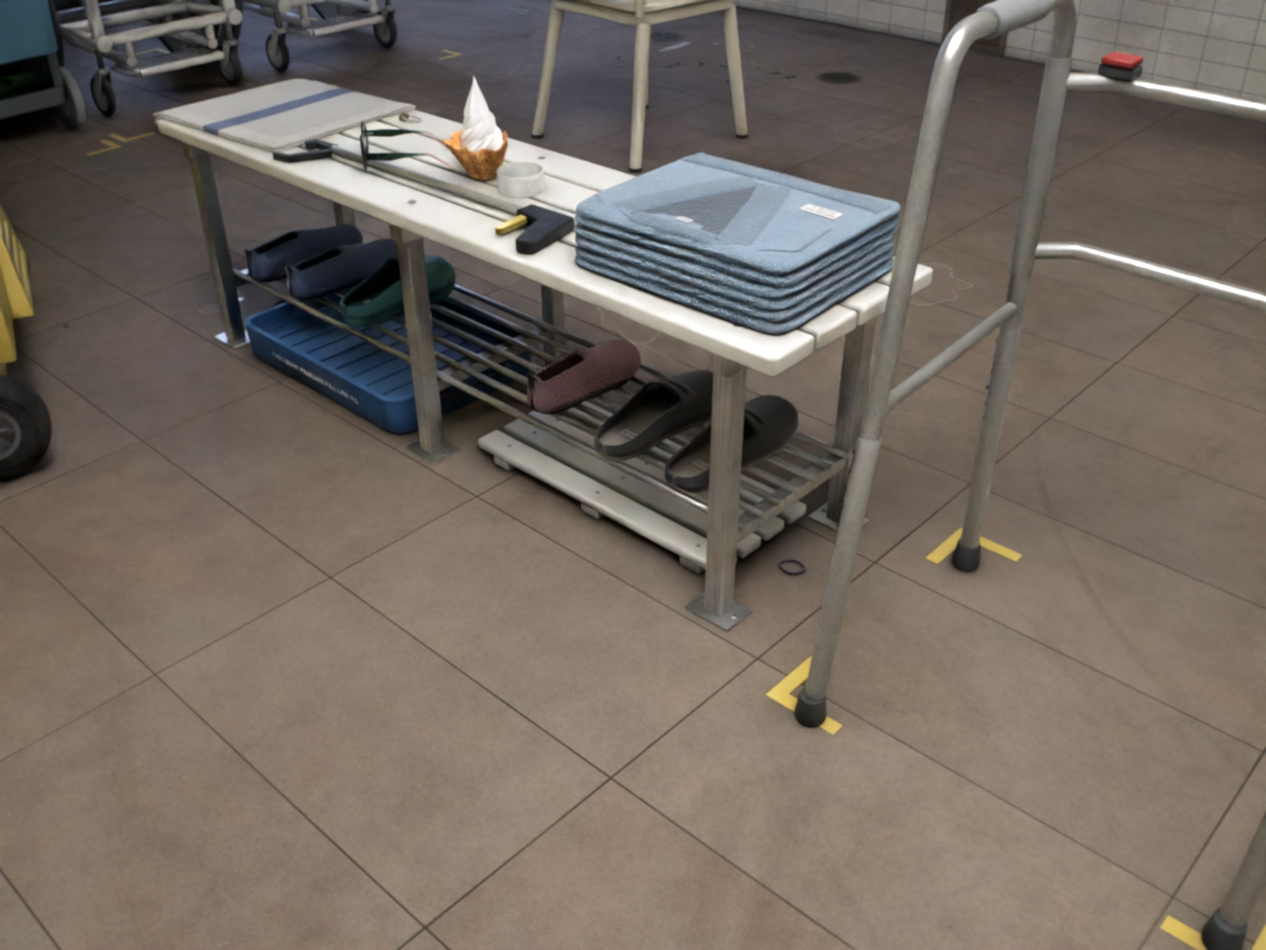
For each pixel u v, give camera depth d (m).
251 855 1.373
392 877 1.347
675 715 1.560
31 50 3.354
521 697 1.591
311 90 2.387
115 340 2.495
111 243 2.949
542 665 1.643
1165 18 3.962
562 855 1.372
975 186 3.229
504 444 2.062
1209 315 2.550
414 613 1.738
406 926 1.292
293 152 2.084
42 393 2.305
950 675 1.618
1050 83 1.403
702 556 1.790
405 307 1.954
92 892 1.329
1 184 3.341
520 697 1.591
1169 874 1.336
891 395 1.371
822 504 1.963
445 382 2.058
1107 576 1.795
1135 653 1.649
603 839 1.391
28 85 3.701
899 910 1.303
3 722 1.554
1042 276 2.725
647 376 2.335
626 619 1.723
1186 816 1.406
